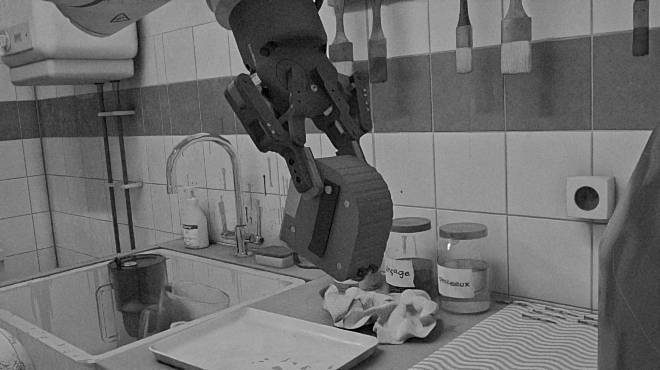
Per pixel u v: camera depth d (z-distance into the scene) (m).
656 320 0.095
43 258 2.408
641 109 0.894
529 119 1.015
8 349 0.752
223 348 0.930
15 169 2.310
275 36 0.468
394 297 1.097
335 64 1.209
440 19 1.101
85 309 1.493
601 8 0.911
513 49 0.954
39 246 2.394
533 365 0.811
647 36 0.824
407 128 1.186
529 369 0.801
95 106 2.035
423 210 1.189
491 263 1.104
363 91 0.526
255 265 1.415
